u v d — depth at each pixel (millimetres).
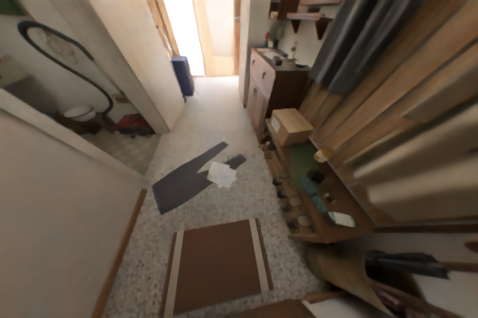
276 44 1235
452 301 387
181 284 698
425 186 356
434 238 410
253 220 928
